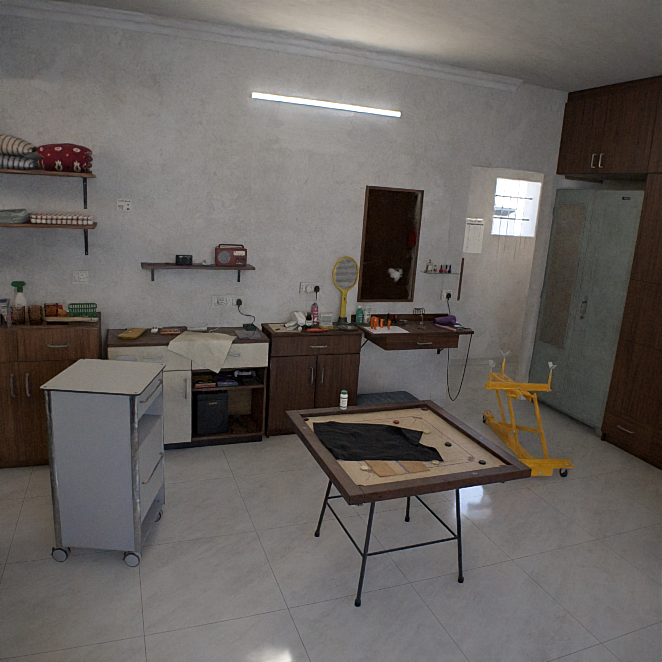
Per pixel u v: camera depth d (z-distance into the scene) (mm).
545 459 3636
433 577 2579
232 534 2815
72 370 2521
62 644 2019
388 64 3926
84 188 3343
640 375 3948
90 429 2334
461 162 4349
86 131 3366
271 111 3739
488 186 5786
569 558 2774
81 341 3210
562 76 4059
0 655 1934
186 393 3559
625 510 3272
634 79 3927
